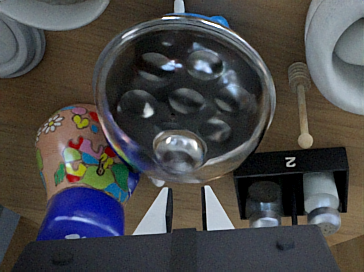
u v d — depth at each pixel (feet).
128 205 2.085
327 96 1.419
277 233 0.570
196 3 1.506
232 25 1.559
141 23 1.334
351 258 6.153
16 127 1.787
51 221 1.467
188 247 0.533
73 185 1.560
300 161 1.874
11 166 1.909
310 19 1.378
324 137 1.885
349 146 1.923
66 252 0.514
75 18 1.163
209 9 1.520
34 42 1.546
